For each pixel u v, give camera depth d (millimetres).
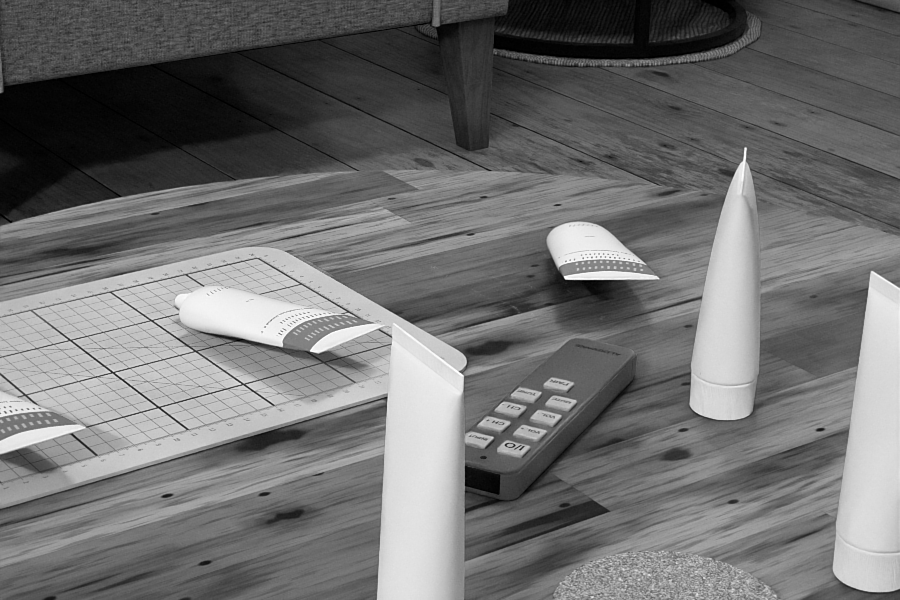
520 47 3046
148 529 836
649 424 949
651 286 1121
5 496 855
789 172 2538
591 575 802
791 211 1252
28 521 839
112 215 1207
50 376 975
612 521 855
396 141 2614
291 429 932
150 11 2202
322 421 941
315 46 3070
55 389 960
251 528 840
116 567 805
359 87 2856
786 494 884
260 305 1007
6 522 838
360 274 1125
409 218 1218
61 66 2158
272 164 2506
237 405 950
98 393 958
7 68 2119
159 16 2211
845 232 1217
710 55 3069
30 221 1193
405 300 1090
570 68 2991
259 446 914
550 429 903
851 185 2495
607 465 906
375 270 1132
